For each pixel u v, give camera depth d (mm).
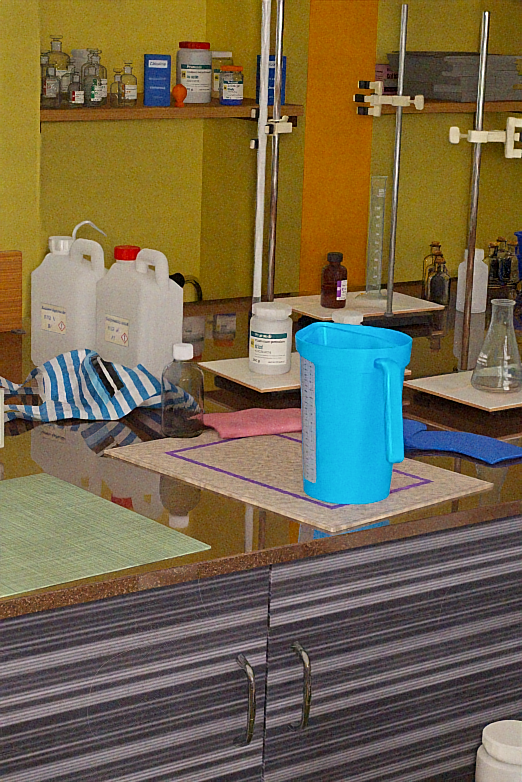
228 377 2774
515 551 2291
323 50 4954
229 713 2064
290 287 5126
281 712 2112
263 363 2779
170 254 5459
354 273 5200
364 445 2174
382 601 2170
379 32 5747
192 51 4884
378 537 2126
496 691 2329
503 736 1872
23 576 1904
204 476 2297
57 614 1890
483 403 2647
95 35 5136
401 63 3224
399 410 2121
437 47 5905
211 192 5427
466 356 2864
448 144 6028
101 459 2375
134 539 2041
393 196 3285
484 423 2642
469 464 2414
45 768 1926
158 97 4758
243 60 5201
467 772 2331
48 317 2854
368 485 2194
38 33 4425
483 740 1878
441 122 5988
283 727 2119
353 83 5042
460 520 2202
